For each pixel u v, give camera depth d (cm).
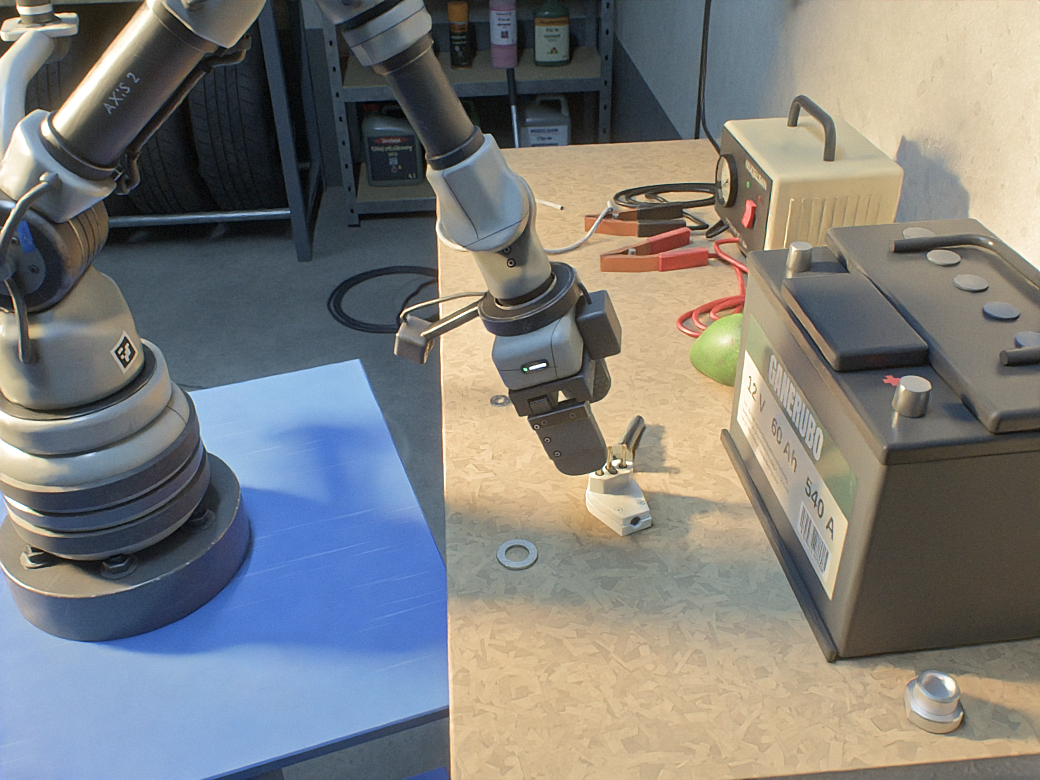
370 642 69.4
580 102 341.4
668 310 100.9
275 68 267.9
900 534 56.7
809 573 65.7
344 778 151.1
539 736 58.3
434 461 216.7
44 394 63.1
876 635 61.4
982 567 59.1
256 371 249.0
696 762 56.6
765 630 64.8
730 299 99.5
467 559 70.9
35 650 69.3
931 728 57.8
